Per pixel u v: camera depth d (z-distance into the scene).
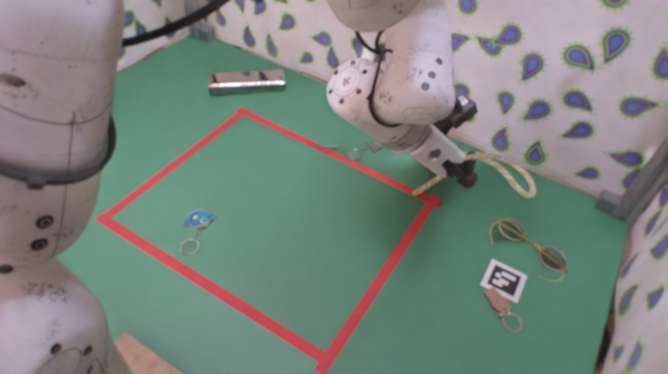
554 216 0.789
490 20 0.754
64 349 0.284
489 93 0.830
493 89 0.821
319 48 0.979
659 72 0.665
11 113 0.214
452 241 0.738
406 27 0.519
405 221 0.760
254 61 1.056
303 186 0.799
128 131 0.866
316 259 0.698
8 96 0.211
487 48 0.784
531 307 0.666
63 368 0.290
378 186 0.811
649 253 0.631
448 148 0.658
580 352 0.623
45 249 0.259
